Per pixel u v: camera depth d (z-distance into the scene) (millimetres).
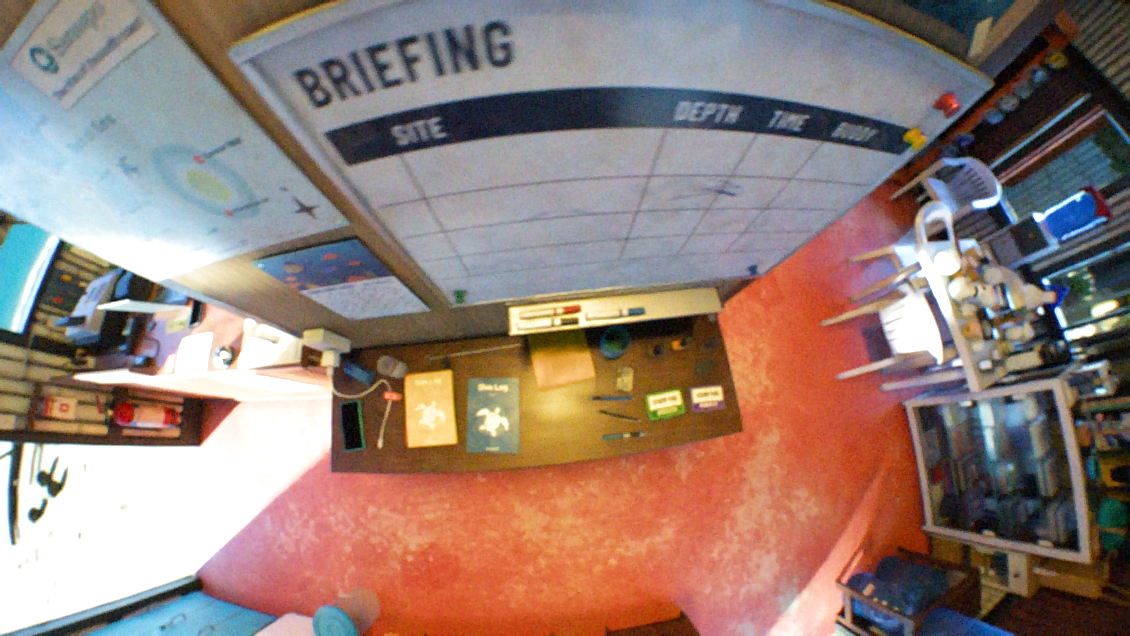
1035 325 1195
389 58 167
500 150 270
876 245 1993
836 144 265
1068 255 888
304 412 1631
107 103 106
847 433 1526
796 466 1486
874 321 1769
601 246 466
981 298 957
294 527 1393
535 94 217
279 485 1474
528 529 1437
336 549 1367
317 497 1464
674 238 461
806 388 1636
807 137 260
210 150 188
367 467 776
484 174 297
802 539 1339
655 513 1449
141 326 828
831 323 1772
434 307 651
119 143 138
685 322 907
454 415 817
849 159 285
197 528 1324
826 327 1763
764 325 1777
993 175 1367
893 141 247
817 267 1916
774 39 166
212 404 1628
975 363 937
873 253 1681
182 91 133
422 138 241
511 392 838
